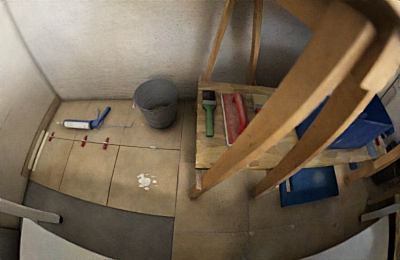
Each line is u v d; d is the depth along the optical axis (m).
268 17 0.503
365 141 0.422
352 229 0.464
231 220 0.618
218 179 0.359
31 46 0.589
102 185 0.703
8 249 0.319
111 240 0.565
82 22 0.543
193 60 0.740
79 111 0.965
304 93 0.129
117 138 0.850
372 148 0.482
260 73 0.760
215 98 0.652
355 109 0.120
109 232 0.586
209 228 0.603
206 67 0.709
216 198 0.677
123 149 0.814
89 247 0.530
